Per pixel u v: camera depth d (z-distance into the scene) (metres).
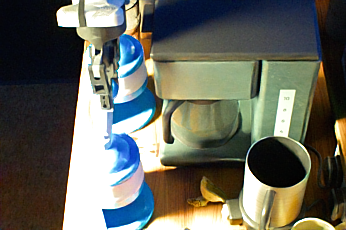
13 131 2.404
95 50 0.904
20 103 2.486
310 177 1.106
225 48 0.898
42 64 2.593
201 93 0.965
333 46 1.106
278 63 0.892
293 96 0.945
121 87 1.122
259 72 0.930
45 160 2.303
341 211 0.990
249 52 0.888
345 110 1.020
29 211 2.180
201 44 0.909
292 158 1.004
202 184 1.065
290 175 1.041
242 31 0.914
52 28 2.717
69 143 2.337
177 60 0.917
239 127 1.142
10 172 2.290
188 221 1.084
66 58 2.597
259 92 0.955
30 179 2.260
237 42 0.902
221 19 0.934
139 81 1.137
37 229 2.133
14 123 2.428
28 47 2.664
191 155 1.119
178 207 1.103
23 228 2.142
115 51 0.928
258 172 1.054
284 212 0.979
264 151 1.008
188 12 0.952
